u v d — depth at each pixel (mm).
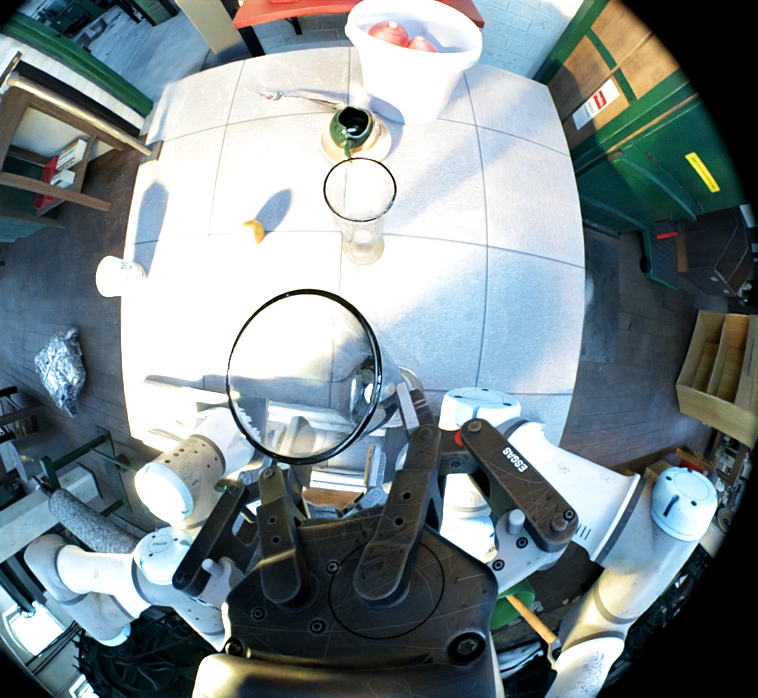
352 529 73
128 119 1099
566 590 1111
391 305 450
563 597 1119
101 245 1368
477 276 422
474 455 79
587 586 1006
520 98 348
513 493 58
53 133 824
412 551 54
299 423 142
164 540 175
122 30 1179
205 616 149
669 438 849
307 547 72
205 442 386
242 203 470
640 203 479
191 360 519
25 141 716
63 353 1283
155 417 553
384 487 399
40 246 1517
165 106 471
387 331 456
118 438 1504
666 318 828
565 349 403
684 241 577
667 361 847
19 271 1630
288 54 414
